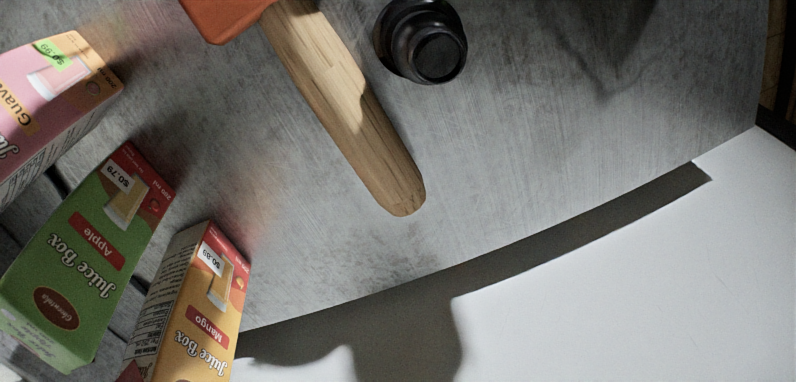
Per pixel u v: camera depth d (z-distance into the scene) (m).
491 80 0.176
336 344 0.295
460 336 0.261
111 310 0.114
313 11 0.130
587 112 0.192
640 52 0.173
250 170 0.188
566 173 0.216
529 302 0.260
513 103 0.185
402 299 0.310
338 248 0.227
